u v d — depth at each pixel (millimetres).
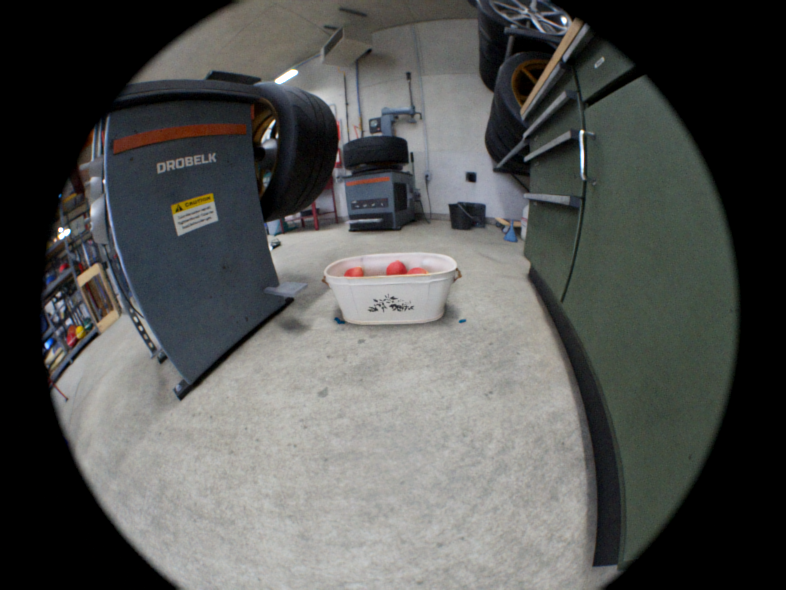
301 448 319
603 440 199
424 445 323
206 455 259
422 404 402
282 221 2950
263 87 357
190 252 372
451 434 336
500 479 241
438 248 1360
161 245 283
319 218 3170
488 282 870
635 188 122
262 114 545
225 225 460
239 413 372
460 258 1163
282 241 2284
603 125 131
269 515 192
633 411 126
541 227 609
